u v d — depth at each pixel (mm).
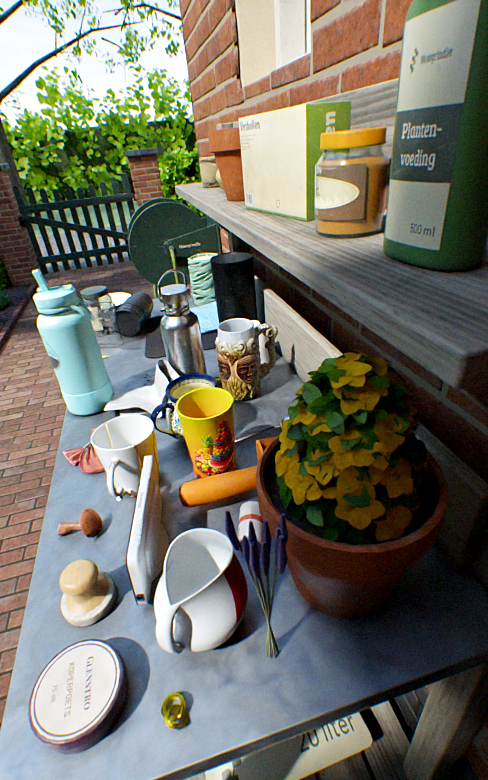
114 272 5168
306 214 518
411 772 751
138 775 327
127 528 543
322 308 850
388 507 323
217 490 531
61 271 5474
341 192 398
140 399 806
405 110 286
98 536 536
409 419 308
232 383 754
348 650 392
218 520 540
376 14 498
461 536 425
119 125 12989
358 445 300
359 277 309
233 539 308
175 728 343
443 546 461
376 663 380
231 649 402
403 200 309
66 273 5352
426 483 392
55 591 474
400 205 314
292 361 859
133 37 10137
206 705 364
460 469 416
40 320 692
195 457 575
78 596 430
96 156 13102
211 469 579
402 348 244
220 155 717
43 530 553
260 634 412
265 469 407
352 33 552
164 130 13334
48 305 672
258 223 543
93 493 605
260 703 361
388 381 309
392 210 325
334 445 306
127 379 898
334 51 602
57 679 367
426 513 361
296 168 507
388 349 631
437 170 275
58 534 534
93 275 5140
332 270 331
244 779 745
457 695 537
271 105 875
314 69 669
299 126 477
